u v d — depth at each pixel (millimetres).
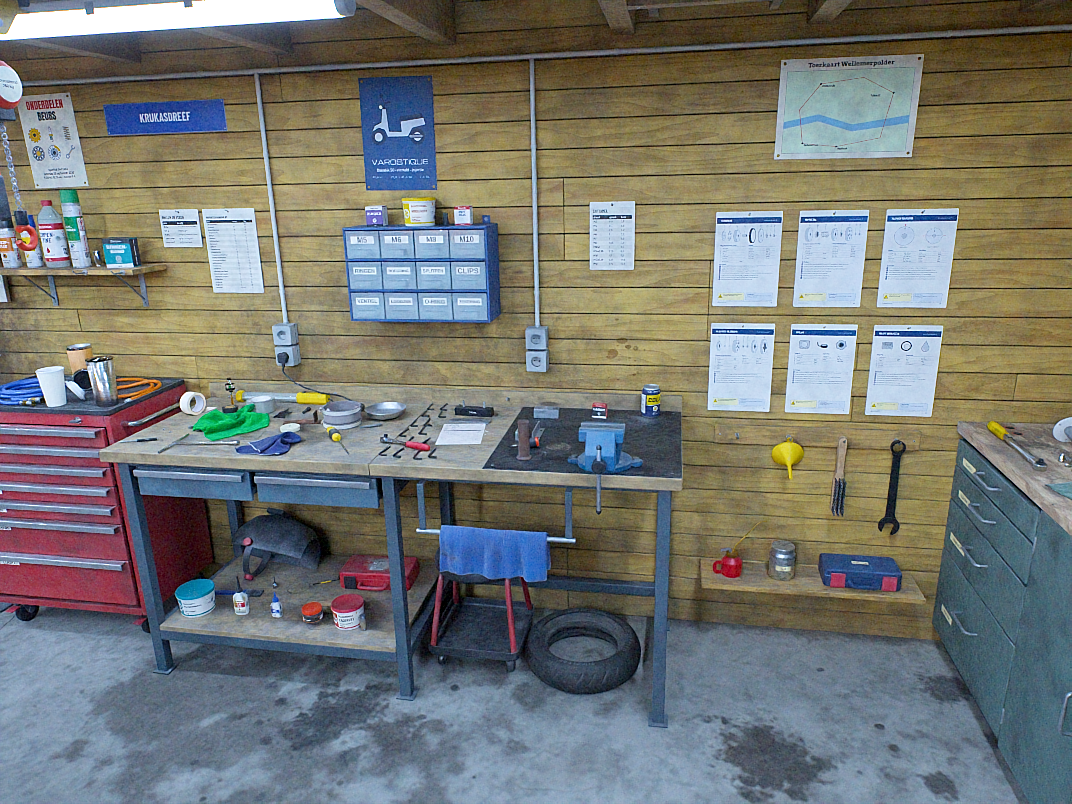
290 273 2894
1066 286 2419
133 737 2444
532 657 2655
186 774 2285
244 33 2358
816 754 2303
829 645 2831
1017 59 2268
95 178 2931
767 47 2387
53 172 2952
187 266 2965
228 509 3174
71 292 3095
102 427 2842
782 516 2821
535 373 2830
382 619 2714
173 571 3045
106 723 2510
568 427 2599
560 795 2174
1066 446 2320
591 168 2582
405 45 2578
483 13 2503
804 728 2412
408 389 2919
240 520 3207
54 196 2984
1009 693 2136
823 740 2359
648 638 2900
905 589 2673
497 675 2706
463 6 2508
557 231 2664
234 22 1765
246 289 2938
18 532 2878
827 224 2489
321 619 2712
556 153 2589
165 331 3068
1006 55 2270
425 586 2927
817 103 2397
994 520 2271
